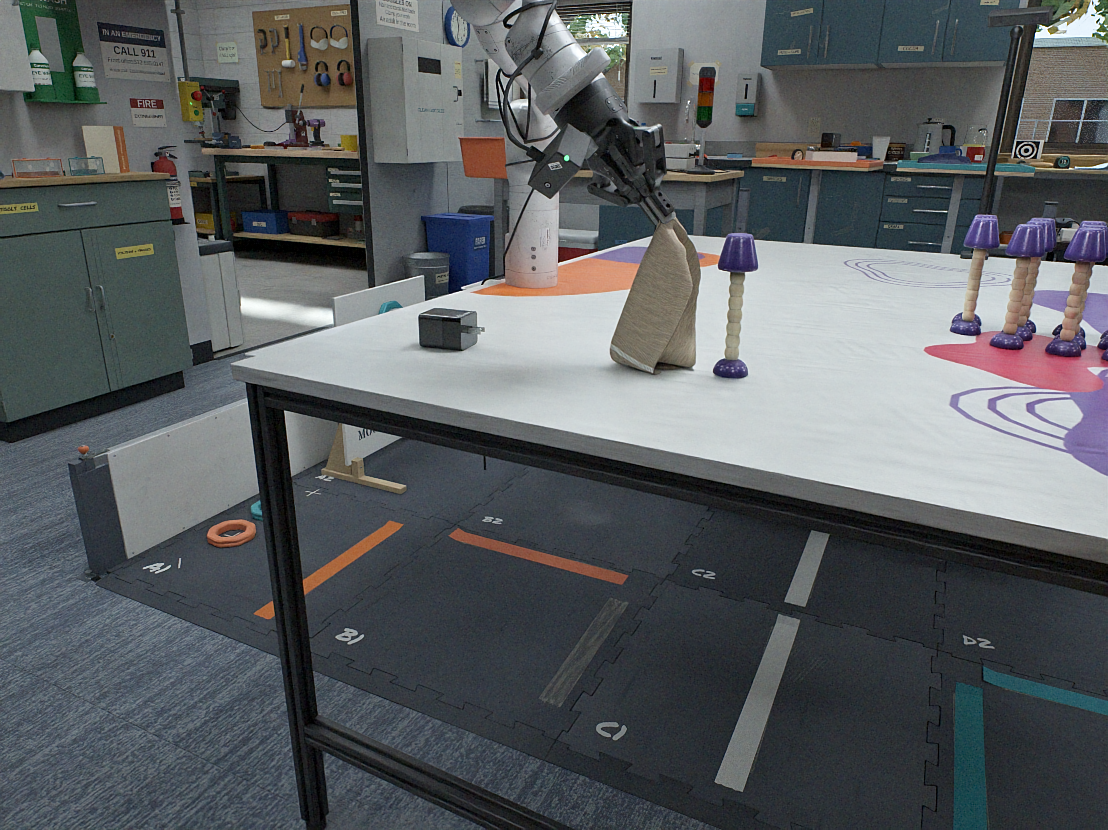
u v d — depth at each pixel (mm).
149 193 2984
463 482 2434
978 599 1845
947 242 2835
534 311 1267
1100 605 1825
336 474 2447
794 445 730
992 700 1512
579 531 2142
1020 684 1556
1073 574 594
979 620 1764
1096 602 1837
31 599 1817
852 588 1885
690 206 2972
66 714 1460
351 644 1658
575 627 1725
